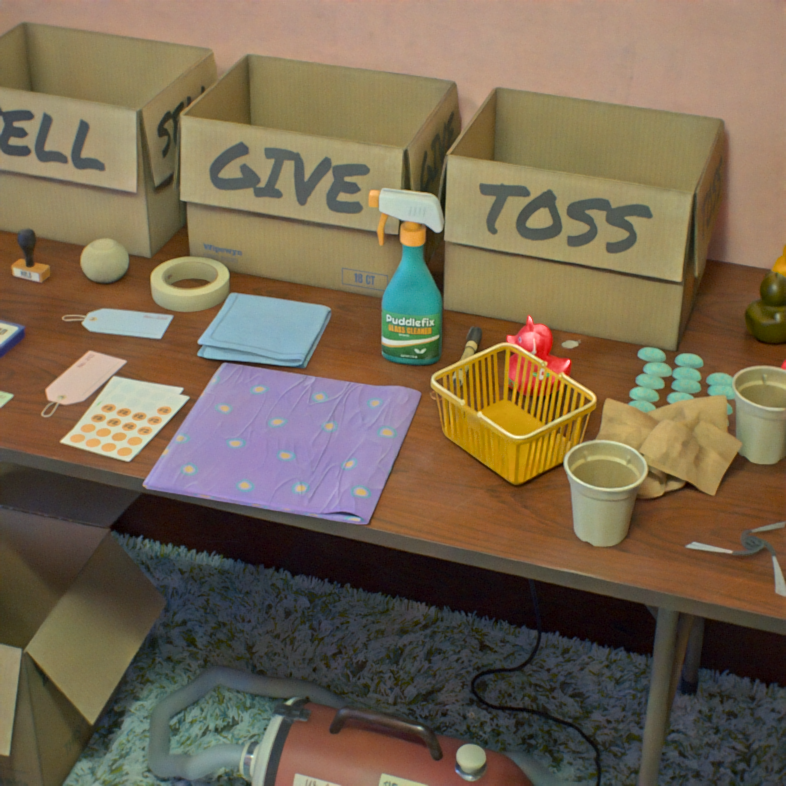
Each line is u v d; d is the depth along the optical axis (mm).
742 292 2241
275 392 2001
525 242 2082
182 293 2171
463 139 2133
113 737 2556
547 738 2572
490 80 2327
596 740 2573
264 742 2247
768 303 2107
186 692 2594
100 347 2097
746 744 2569
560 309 2128
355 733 2242
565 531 1774
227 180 2180
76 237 2334
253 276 2266
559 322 2138
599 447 1772
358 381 2033
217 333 2097
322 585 2887
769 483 1855
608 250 2047
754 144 2243
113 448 1897
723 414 1877
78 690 2310
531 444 1801
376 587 2853
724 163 2271
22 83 2504
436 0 2294
